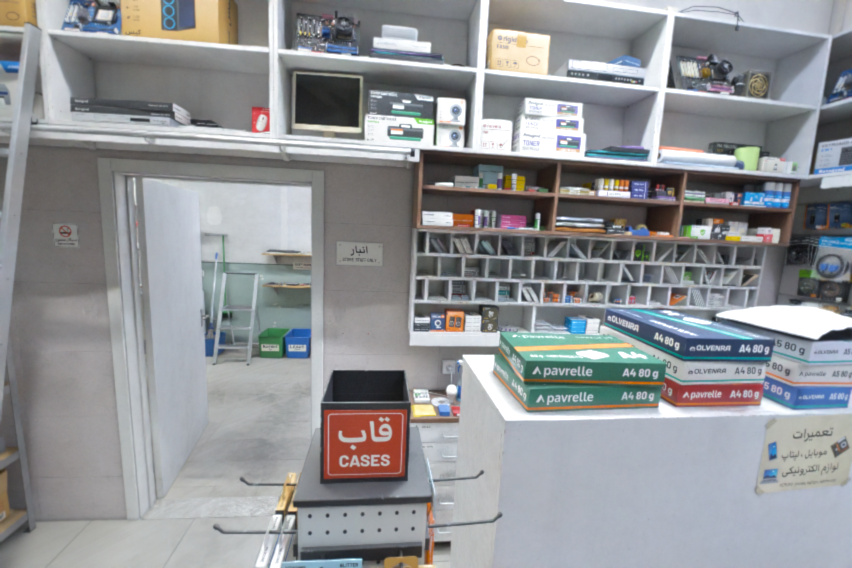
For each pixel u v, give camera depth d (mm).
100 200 1986
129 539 2140
